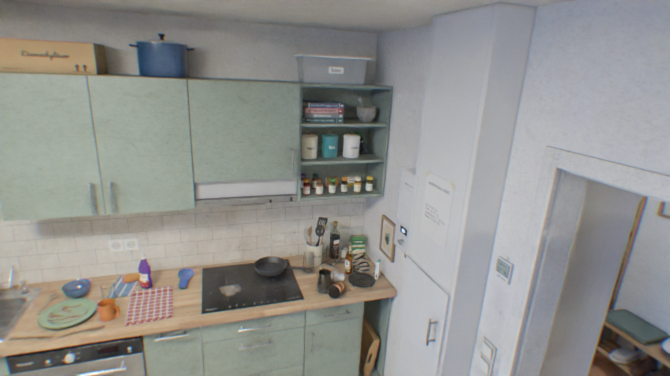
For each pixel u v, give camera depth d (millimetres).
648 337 2806
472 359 1757
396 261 2457
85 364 1976
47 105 1810
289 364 2408
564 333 1755
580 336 1802
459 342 1694
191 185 2130
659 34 968
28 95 1775
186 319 2078
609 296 1782
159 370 2135
